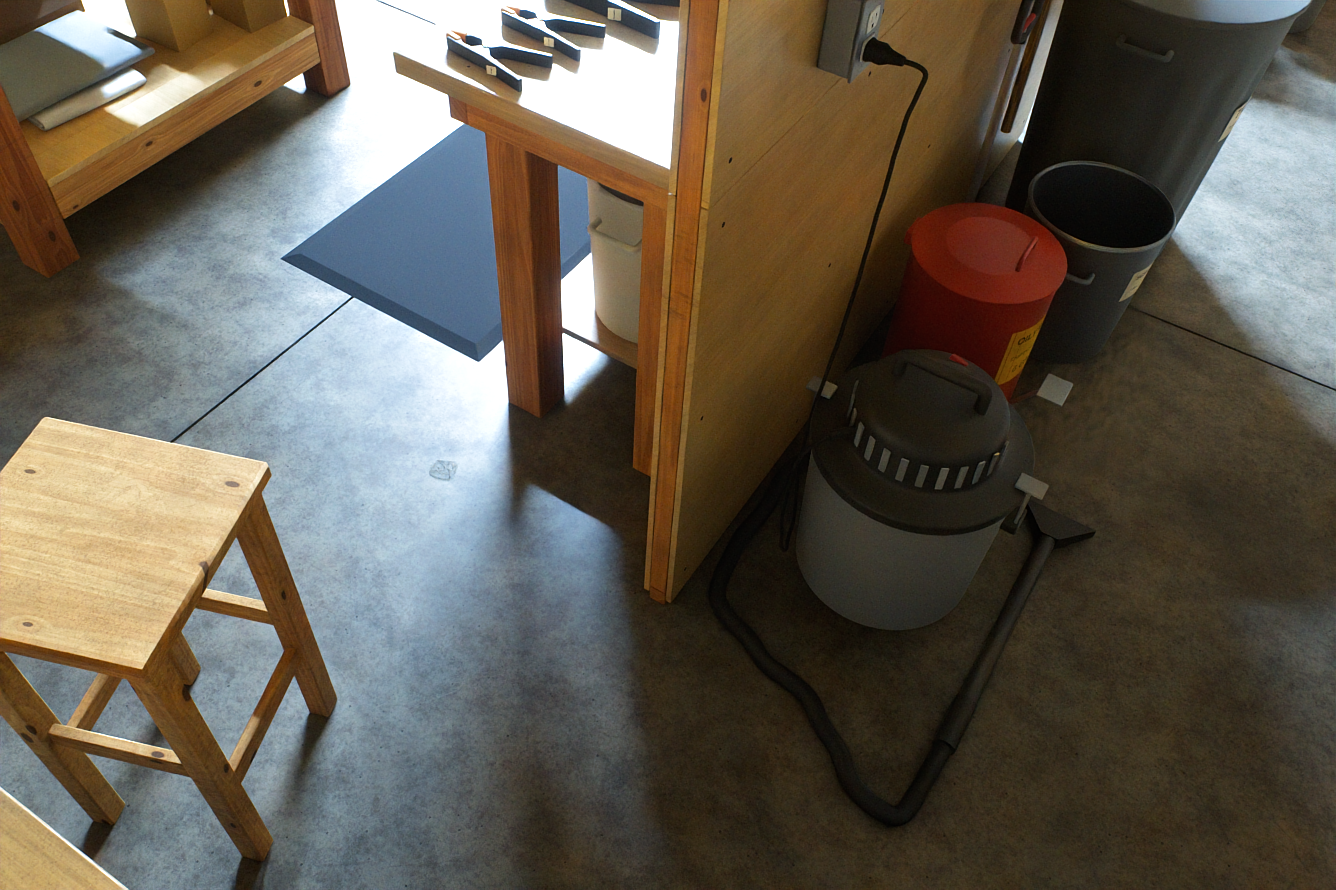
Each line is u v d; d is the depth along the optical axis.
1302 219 2.967
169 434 2.314
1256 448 2.434
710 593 2.099
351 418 2.365
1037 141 2.690
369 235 2.731
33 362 2.424
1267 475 2.385
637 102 1.697
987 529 1.796
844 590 1.956
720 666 2.027
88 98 2.642
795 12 1.350
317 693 1.862
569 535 2.198
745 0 1.216
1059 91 2.559
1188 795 1.912
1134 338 2.641
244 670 1.977
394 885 1.752
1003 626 2.068
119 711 1.917
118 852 1.766
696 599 2.117
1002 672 2.048
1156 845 1.853
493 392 2.432
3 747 1.867
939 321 2.178
